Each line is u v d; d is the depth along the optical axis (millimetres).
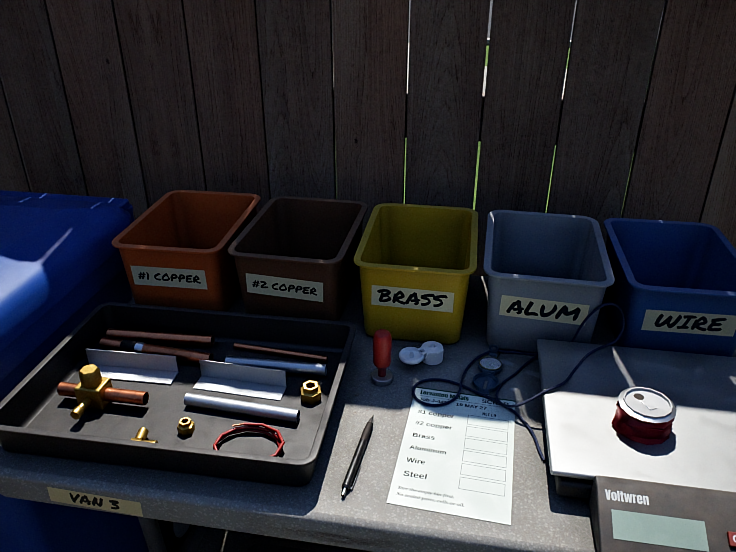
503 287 935
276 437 810
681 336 924
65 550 1115
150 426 840
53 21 1267
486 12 1123
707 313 898
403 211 1152
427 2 1132
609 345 933
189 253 991
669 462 730
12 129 1398
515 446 812
